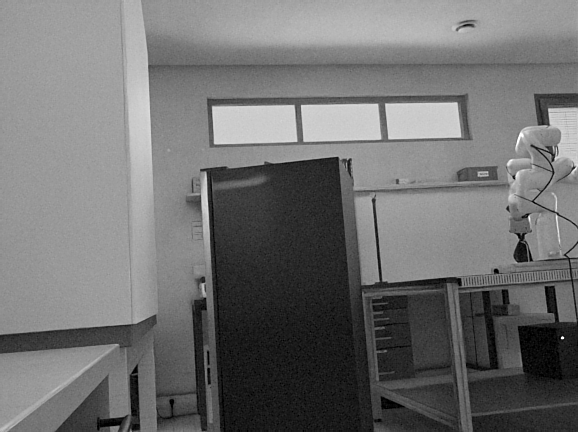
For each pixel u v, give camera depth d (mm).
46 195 906
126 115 948
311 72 5198
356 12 4305
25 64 928
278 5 4115
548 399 2908
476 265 4155
